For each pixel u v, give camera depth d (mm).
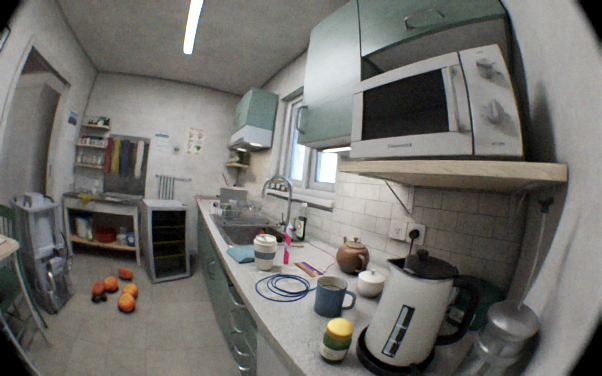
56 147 852
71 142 1163
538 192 212
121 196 1767
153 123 2018
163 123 2102
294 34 1329
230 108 2640
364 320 396
